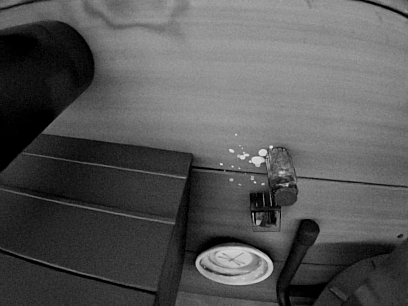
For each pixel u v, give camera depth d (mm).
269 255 301
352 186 209
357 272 215
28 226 148
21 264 128
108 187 180
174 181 188
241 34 148
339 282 211
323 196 223
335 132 179
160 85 181
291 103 172
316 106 169
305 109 172
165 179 189
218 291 396
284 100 171
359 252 270
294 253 265
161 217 159
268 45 149
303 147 193
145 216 159
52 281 122
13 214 155
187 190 215
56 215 157
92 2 148
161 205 169
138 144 222
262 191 232
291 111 175
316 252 282
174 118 198
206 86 175
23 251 134
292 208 240
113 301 117
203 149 213
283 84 164
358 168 195
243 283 315
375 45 133
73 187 178
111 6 149
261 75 163
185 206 219
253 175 222
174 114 195
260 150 202
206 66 166
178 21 150
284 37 144
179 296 417
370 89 152
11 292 114
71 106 207
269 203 220
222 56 160
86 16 155
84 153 210
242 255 295
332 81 155
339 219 239
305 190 222
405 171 186
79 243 142
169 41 159
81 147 217
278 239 276
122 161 204
